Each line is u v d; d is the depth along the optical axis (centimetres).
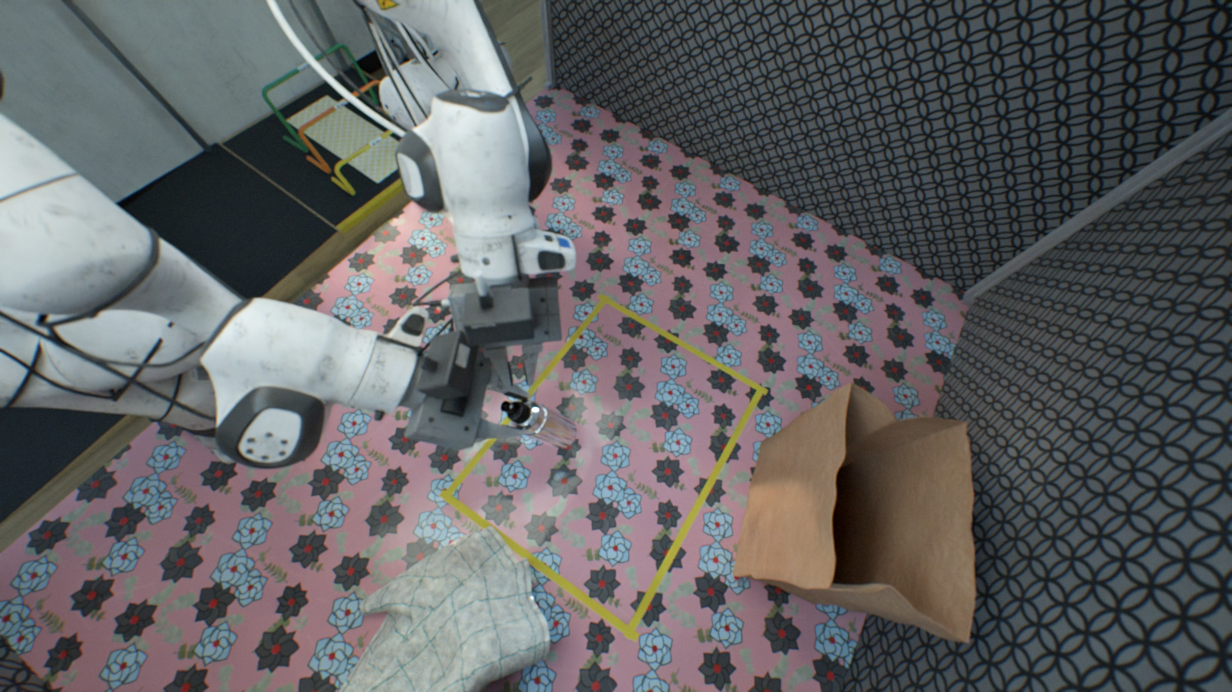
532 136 54.2
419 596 70.2
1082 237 83.4
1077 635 46.4
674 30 101.5
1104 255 75.1
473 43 51.6
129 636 70.9
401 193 214.2
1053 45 70.2
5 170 31.7
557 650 74.0
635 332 100.2
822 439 61.5
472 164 42.3
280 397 44.4
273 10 46.0
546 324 54.8
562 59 125.2
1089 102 72.8
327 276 100.9
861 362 100.9
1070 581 50.1
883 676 67.5
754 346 100.8
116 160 190.9
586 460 87.5
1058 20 67.9
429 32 52.1
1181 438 47.9
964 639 47.9
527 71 270.2
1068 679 44.9
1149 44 64.7
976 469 74.4
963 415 86.2
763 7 88.2
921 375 100.5
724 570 80.8
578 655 73.9
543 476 85.6
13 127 33.4
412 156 45.9
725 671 74.4
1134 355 59.0
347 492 82.1
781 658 75.7
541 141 54.7
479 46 51.7
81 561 74.7
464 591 68.4
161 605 72.9
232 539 77.6
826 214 116.2
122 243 37.1
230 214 199.0
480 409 57.3
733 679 74.0
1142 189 75.7
